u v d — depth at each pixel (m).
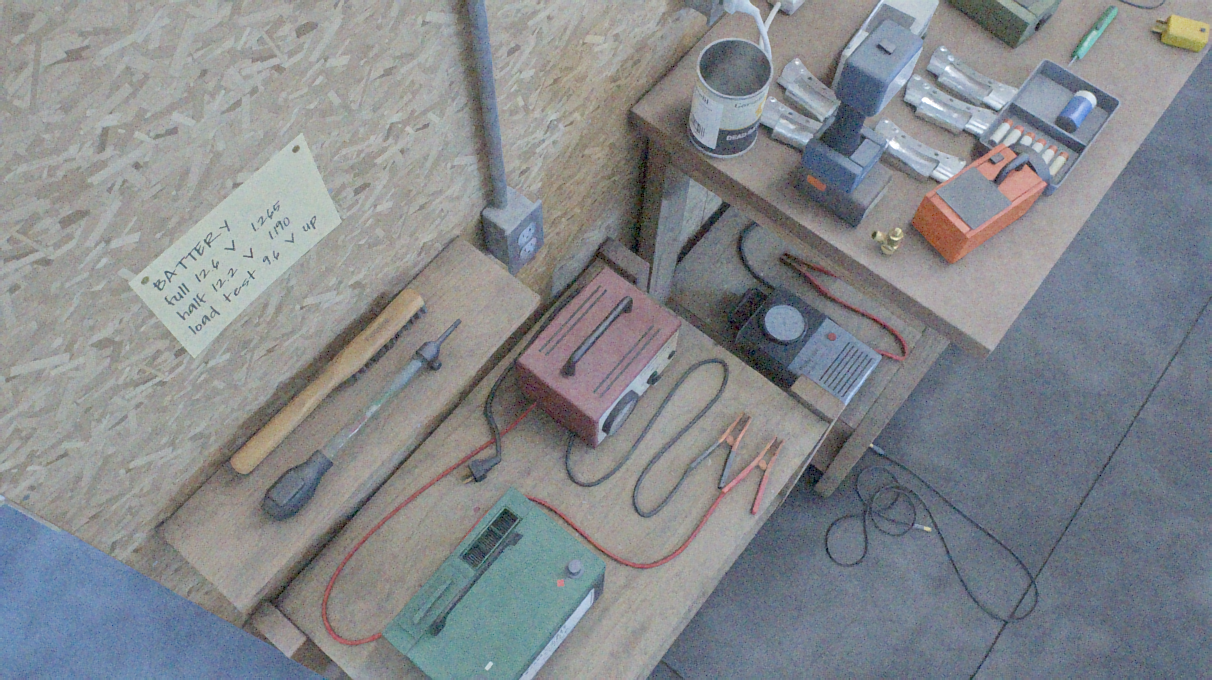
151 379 0.976
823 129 1.389
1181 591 2.134
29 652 2.047
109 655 2.047
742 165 1.492
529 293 1.285
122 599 2.094
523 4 1.111
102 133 0.746
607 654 1.533
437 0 0.980
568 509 1.627
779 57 1.579
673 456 1.667
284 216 0.983
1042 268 1.426
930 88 1.548
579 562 1.368
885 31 1.225
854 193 1.406
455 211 1.277
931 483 2.226
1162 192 2.559
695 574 1.586
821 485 2.170
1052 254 1.436
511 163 1.324
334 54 0.904
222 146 0.859
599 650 1.535
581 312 1.619
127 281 0.865
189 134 0.819
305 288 1.101
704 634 2.082
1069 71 1.538
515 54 1.162
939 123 1.521
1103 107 1.540
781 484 1.650
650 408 1.702
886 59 1.207
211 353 1.031
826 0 1.630
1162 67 1.582
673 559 1.595
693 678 2.045
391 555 1.591
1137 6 1.632
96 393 0.921
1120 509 2.208
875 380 2.133
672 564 1.592
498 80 1.167
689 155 1.515
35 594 2.096
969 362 2.351
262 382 1.147
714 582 2.008
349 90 0.953
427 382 1.231
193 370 1.023
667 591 1.574
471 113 1.162
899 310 1.511
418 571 1.581
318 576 1.576
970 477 2.233
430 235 1.262
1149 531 2.188
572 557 1.389
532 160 1.370
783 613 2.103
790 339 2.096
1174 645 2.087
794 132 1.489
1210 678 2.060
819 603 2.112
